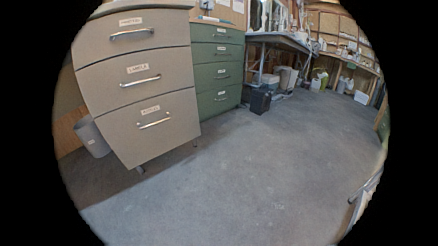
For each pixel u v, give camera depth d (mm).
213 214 392
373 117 1051
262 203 422
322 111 1154
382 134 543
